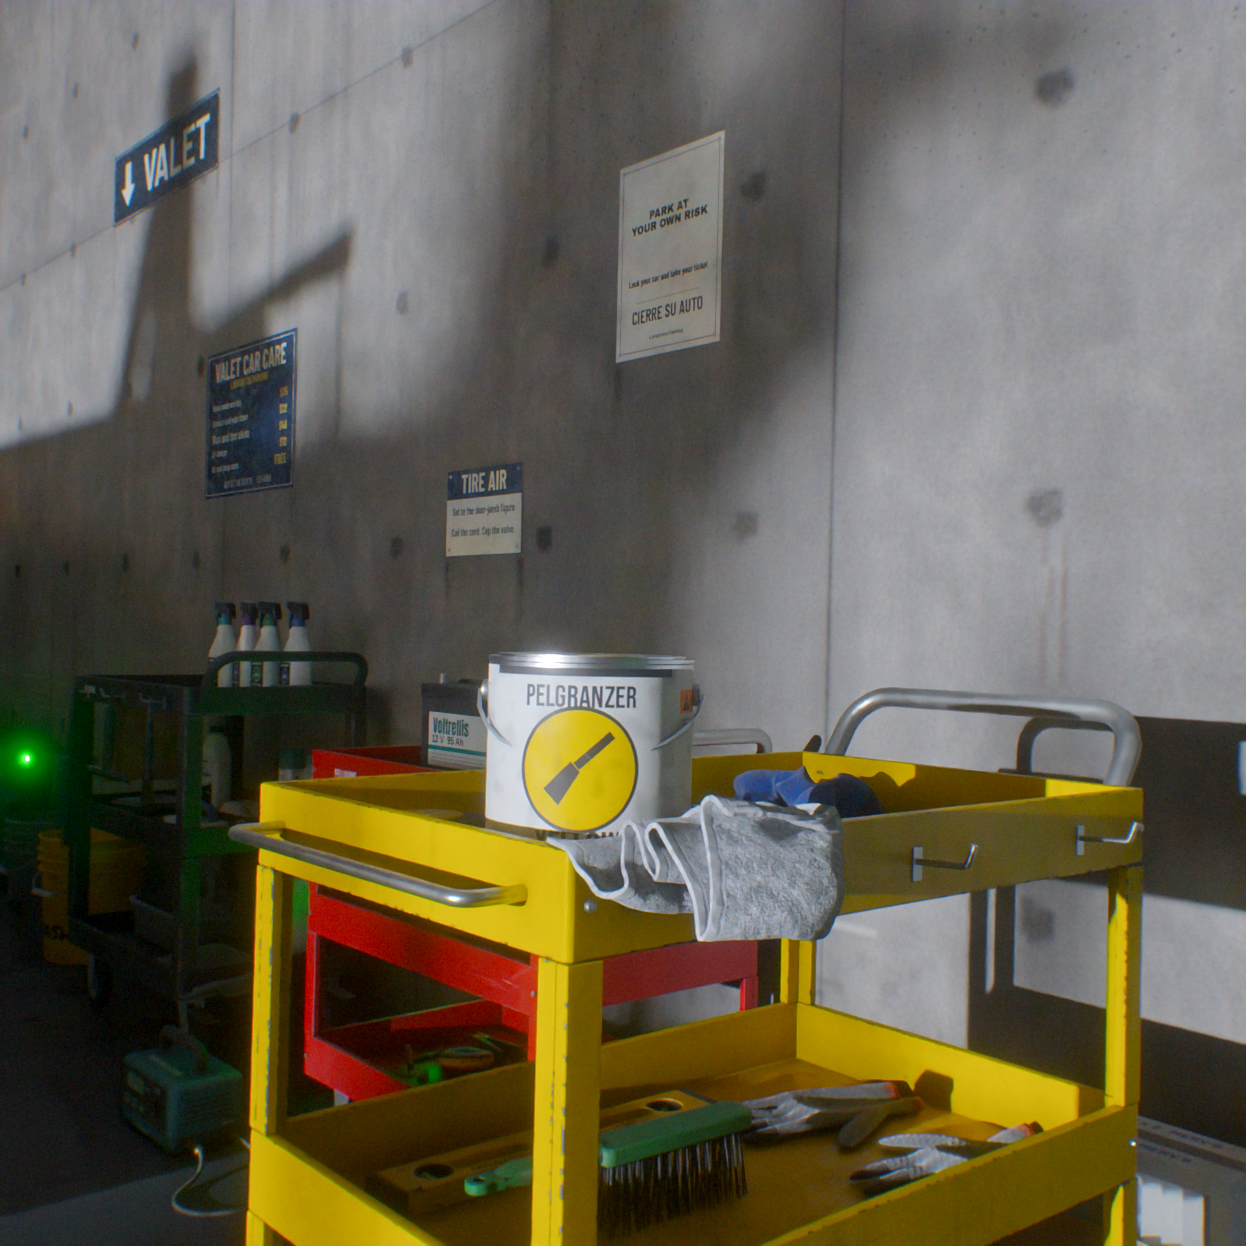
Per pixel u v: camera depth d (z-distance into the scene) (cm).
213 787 367.7
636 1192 121.1
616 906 91.6
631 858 90.4
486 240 310.8
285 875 124.5
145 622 463.0
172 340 449.5
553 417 290.3
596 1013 90.6
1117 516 190.3
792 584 236.7
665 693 104.6
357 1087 240.9
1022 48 203.7
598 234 279.7
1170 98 185.8
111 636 487.0
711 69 255.0
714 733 212.8
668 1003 259.1
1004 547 204.2
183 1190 240.9
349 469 357.5
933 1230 114.7
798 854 94.2
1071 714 148.7
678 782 106.2
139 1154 258.3
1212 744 179.5
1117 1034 135.0
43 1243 221.2
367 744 347.7
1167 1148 165.9
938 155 214.9
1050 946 197.1
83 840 355.8
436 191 327.4
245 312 407.4
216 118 425.0
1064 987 195.3
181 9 447.7
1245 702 176.3
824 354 232.2
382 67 348.0
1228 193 179.4
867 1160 137.0
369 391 350.3
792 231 238.4
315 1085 298.3
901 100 220.8
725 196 251.4
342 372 361.3
